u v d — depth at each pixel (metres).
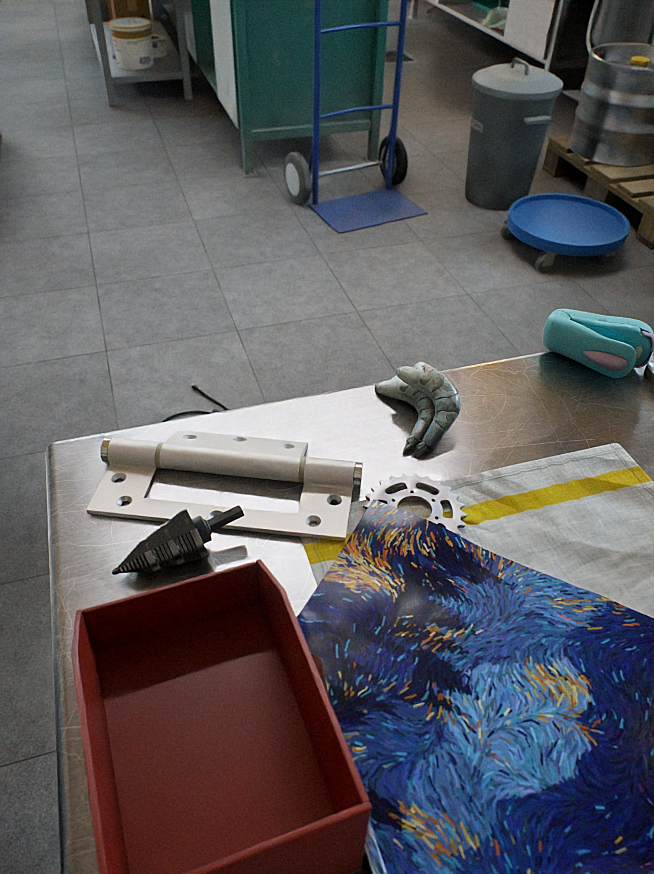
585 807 0.354
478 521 0.492
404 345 2.178
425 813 0.350
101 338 2.173
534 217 2.620
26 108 3.694
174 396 1.974
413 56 4.571
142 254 2.568
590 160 2.939
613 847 0.340
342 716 0.386
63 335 2.181
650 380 0.613
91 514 0.491
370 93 3.084
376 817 0.349
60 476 0.518
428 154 3.335
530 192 3.039
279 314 2.293
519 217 2.617
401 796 0.356
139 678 0.397
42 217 2.771
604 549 0.476
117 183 3.022
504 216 2.860
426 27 5.145
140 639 0.416
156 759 0.365
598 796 0.358
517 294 2.415
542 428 0.568
